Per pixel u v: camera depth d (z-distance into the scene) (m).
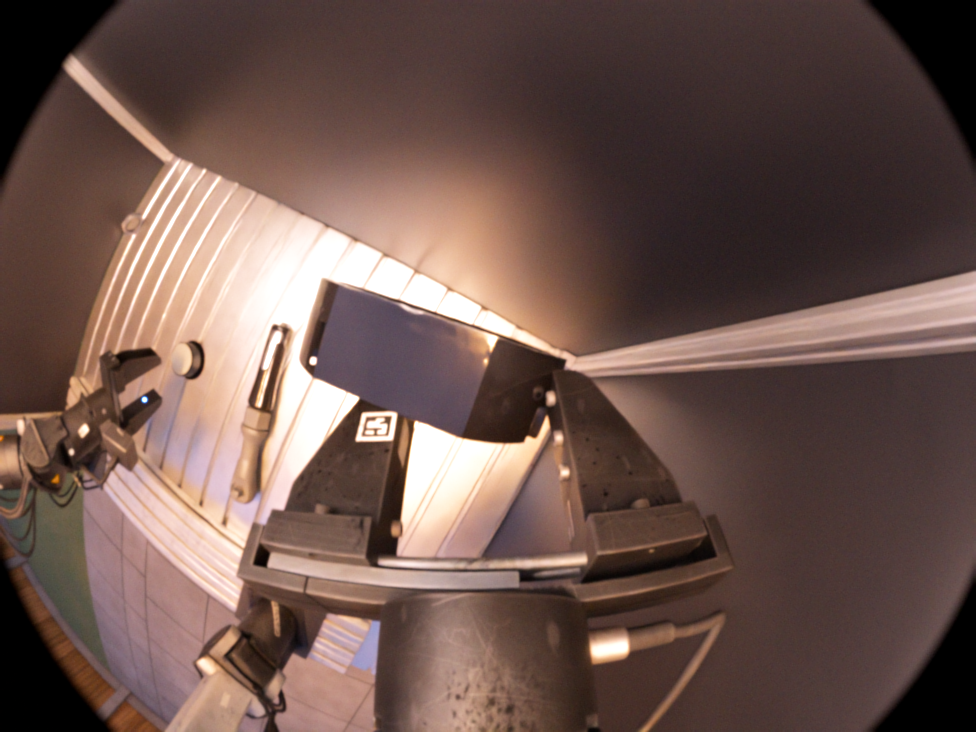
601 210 0.162
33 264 0.185
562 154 0.137
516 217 0.212
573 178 0.150
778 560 0.100
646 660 0.128
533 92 0.109
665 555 0.091
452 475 0.458
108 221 0.342
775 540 0.108
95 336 0.387
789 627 0.075
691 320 0.212
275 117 0.195
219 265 0.427
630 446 0.120
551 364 0.148
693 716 0.080
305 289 0.444
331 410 0.443
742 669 0.080
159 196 0.410
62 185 0.187
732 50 0.052
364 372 0.132
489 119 0.135
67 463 0.185
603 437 0.124
